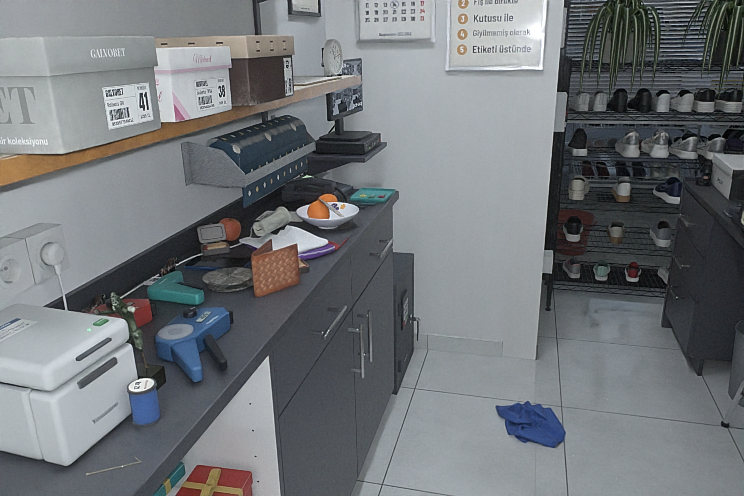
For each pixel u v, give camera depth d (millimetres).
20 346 777
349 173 2706
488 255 2668
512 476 2046
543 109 2412
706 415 2349
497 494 1968
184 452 838
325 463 1569
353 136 2336
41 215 1101
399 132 2588
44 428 758
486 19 2350
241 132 1661
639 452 2150
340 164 2321
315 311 1412
